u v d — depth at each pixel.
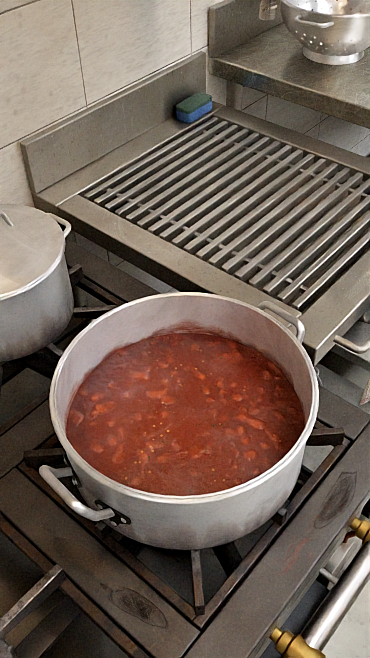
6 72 0.998
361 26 1.202
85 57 1.105
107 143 1.218
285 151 1.229
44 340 0.860
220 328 0.804
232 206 1.116
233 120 1.316
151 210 1.111
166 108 1.304
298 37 1.277
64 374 0.706
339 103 1.207
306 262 1.007
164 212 1.104
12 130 1.058
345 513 0.716
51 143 1.110
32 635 0.703
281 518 0.694
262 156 1.222
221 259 1.008
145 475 0.675
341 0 1.381
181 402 0.742
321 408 0.821
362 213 1.102
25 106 1.056
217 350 0.799
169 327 0.811
